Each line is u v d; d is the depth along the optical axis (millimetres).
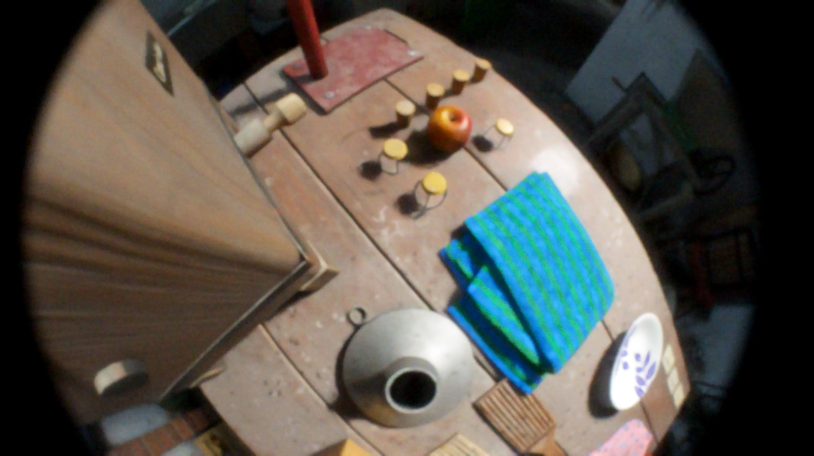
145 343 69
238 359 246
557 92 1353
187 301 81
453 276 267
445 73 328
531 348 225
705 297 568
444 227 279
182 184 57
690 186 551
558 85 1374
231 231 82
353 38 337
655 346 213
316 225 280
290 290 183
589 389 229
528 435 216
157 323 70
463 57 338
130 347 60
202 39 690
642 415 201
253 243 99
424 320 240
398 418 213
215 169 96
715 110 276
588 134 1282
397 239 276
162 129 57
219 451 841
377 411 216
